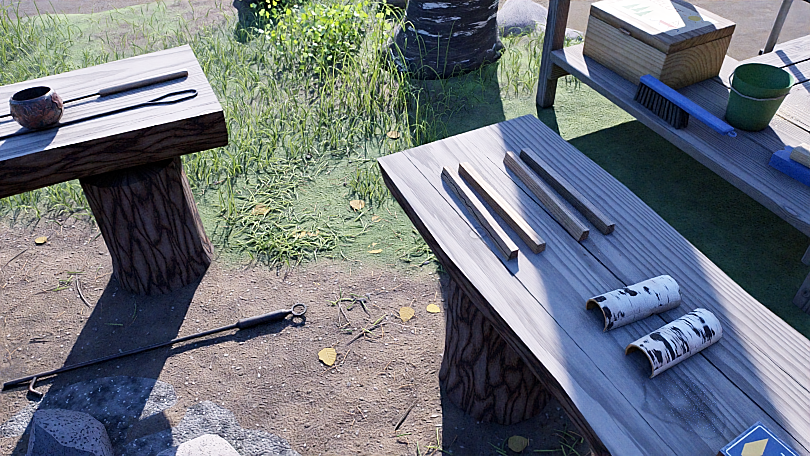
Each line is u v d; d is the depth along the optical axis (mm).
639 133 1945
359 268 1527
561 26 1890
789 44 2480
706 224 1617
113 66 1361
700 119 1502
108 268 1550
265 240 1616
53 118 1157
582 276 858
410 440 1186
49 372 1306
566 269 869
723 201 1688
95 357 1347
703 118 1493
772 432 653
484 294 837
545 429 1192
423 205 981
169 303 1456
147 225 1358
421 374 1292
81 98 1245
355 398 1252
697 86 1744
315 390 1269
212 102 1235
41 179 1175
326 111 2068
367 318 1410
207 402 1254
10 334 1402
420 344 1349
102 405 1253
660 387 723
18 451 1182
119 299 1471
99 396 1269
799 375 731
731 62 1844
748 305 812
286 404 1246
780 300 1420
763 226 1608
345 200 1733
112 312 1442
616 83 1767
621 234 920
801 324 1366
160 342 1374
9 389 1290
